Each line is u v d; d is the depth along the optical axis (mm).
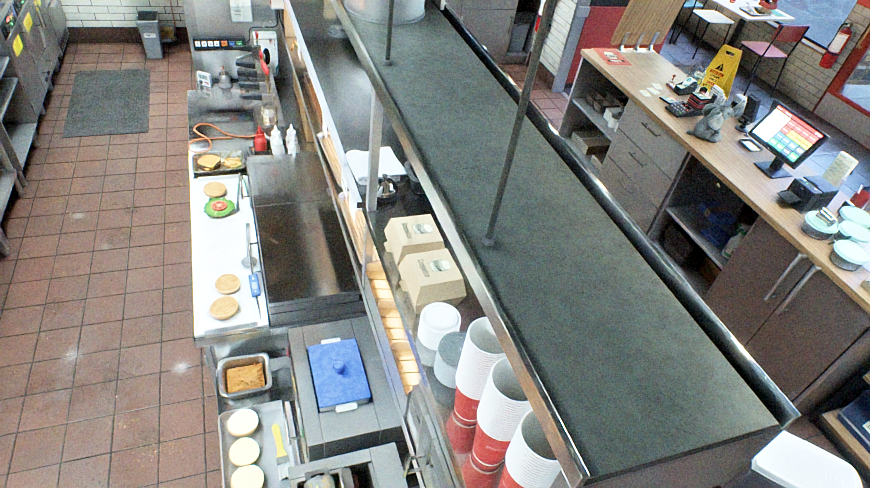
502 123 1197
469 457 1058
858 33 5642
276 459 1809
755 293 3117
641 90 3908
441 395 1150
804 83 6236
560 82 5729
